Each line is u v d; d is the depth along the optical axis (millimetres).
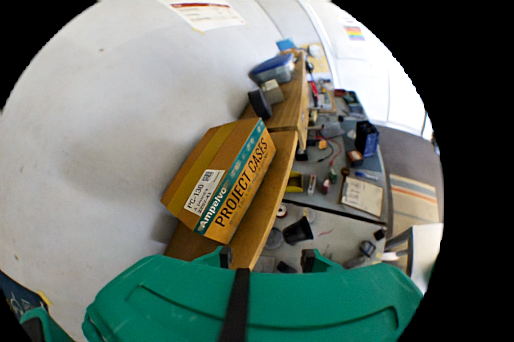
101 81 129
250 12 269
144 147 238
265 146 206
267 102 278
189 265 86
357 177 376
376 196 284
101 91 139
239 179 183
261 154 203
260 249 187
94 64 97
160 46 167
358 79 503
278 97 294
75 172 153
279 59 280
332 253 357
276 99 302
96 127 160
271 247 536
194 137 313
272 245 539
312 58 705
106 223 212
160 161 270
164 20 120
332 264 65
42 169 99
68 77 71
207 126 330
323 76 847
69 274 148
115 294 51
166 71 209
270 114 281
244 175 188
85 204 177
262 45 422
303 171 589
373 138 256
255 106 267
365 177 344
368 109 717
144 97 204
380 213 254
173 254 289
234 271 76
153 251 296
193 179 213
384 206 246
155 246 298
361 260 260
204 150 240
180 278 72
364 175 344
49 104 68
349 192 387
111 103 163
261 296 51
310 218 459
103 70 119
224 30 247
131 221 249
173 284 66
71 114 114
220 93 330
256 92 249
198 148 264
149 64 176
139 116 212
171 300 54
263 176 225
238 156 172
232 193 182
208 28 209
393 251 389
